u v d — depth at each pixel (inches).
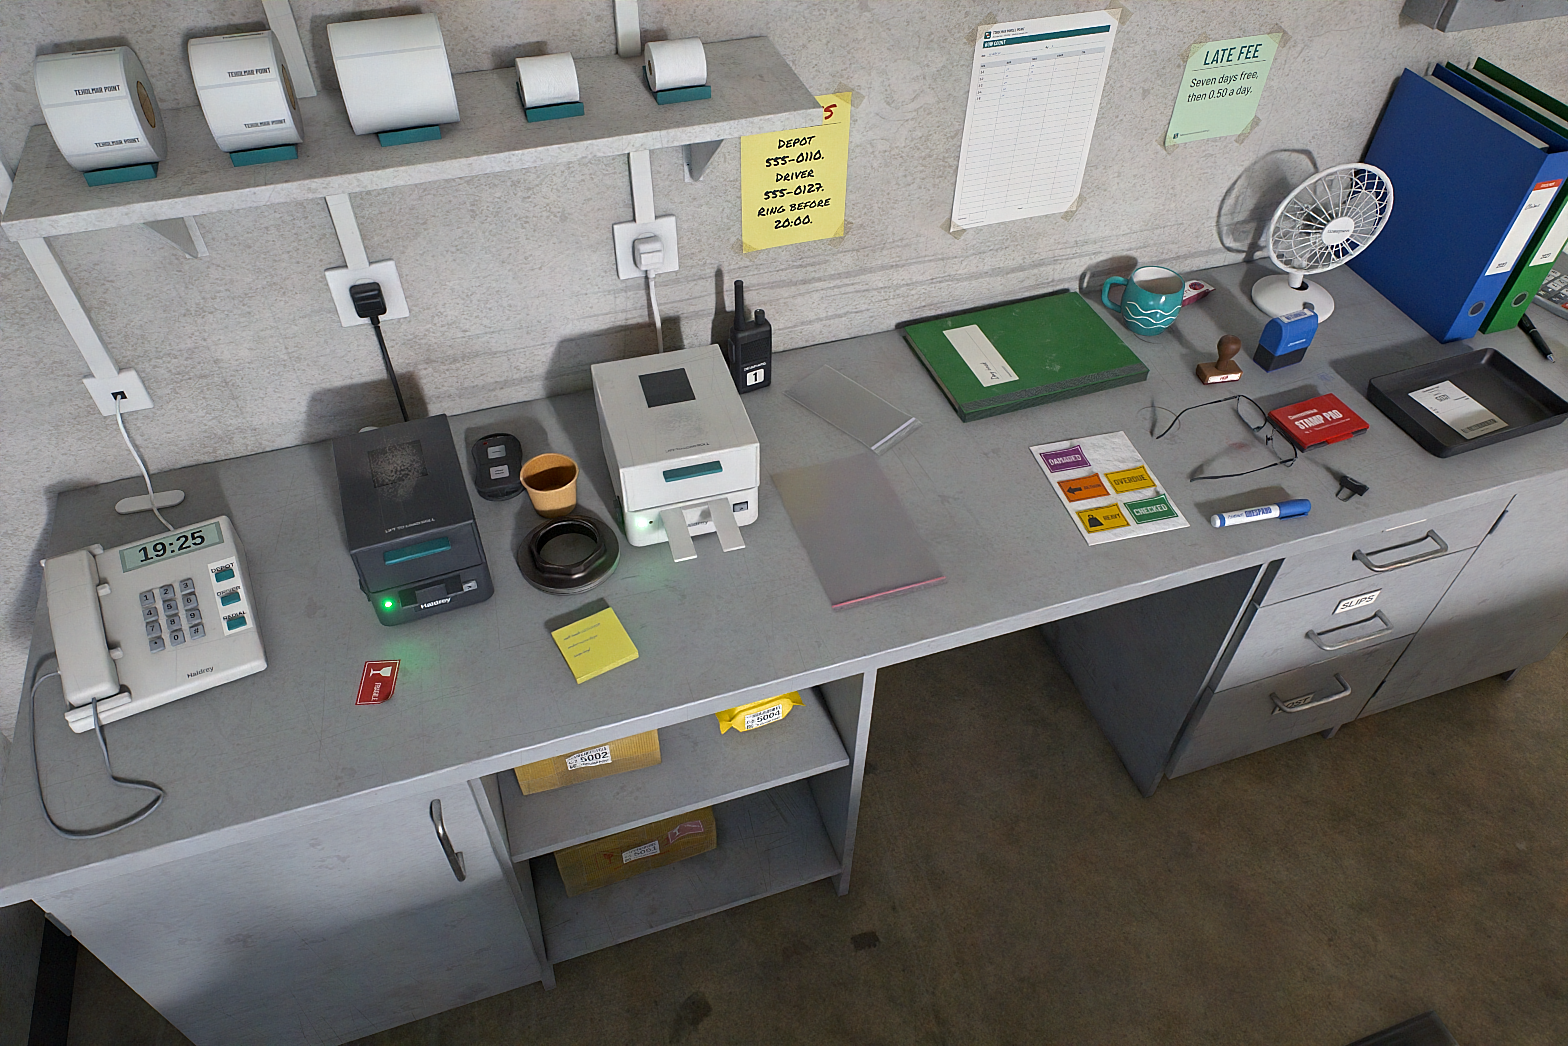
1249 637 63.28
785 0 50.25
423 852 50.76
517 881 57.04
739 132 45.41
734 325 58.75
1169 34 58.30
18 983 61.50
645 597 51.40
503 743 45.72
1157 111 61.62
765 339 59.77
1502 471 58.45
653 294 58.08
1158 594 69.97
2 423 52.24
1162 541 54.45
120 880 44.84
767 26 50.83
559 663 48.65
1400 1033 66.47
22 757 44.90
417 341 56.48
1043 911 71.75
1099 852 74.74
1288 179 68.68
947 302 66.57
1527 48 67.49
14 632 61.10
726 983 68.18
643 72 47.23
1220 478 57.72
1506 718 82.94
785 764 60.06
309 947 53.38
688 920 67.19
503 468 56.25
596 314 58.90
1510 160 59.43
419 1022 66.26
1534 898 72.90
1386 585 64.38
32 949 63.77
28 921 64.04
